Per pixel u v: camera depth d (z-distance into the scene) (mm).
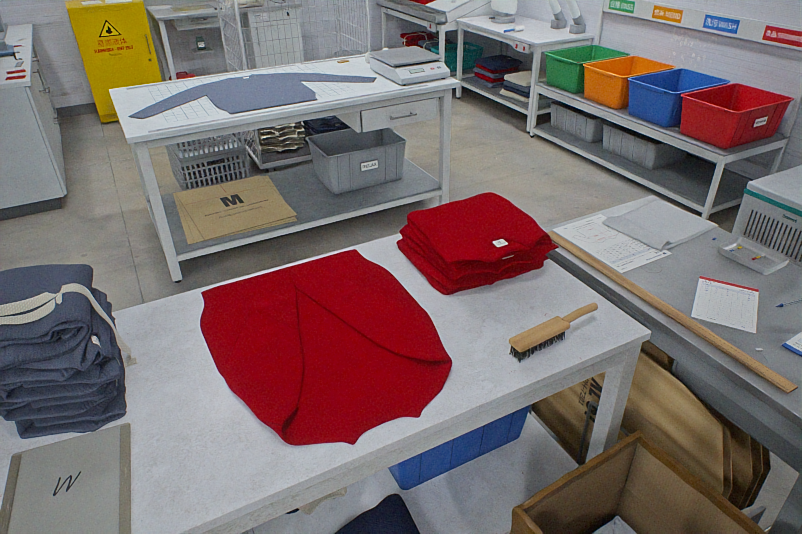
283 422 1180
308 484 1122
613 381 1551
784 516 1333
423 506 1770
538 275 1681
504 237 1623
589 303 1565
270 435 1202
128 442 1187
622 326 1481
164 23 5619
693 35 4076
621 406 1598
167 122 2849
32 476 1122
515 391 1304
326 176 3677
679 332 1458
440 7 5650
